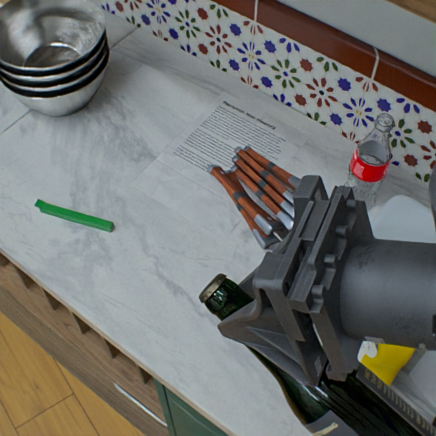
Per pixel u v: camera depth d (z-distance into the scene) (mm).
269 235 805
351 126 906
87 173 882
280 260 295
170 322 749
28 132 928
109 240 817
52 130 930
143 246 812
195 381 706
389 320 291
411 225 741
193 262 799
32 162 893
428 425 393
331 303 294
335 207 307
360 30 777
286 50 883
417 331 286
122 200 855
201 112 954
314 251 290
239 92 980
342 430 375
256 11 855
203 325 747
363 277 299
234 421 679
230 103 964
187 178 877
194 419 881
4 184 869
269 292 290
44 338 1554
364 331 304
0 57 865
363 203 327
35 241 814
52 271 788
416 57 749
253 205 816
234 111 954
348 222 317
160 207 848
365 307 297
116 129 932
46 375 1615
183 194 861
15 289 1226
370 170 762
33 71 814
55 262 796
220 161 896
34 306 1205
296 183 792
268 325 354
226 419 680
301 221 308
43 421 1541
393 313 289
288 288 292
